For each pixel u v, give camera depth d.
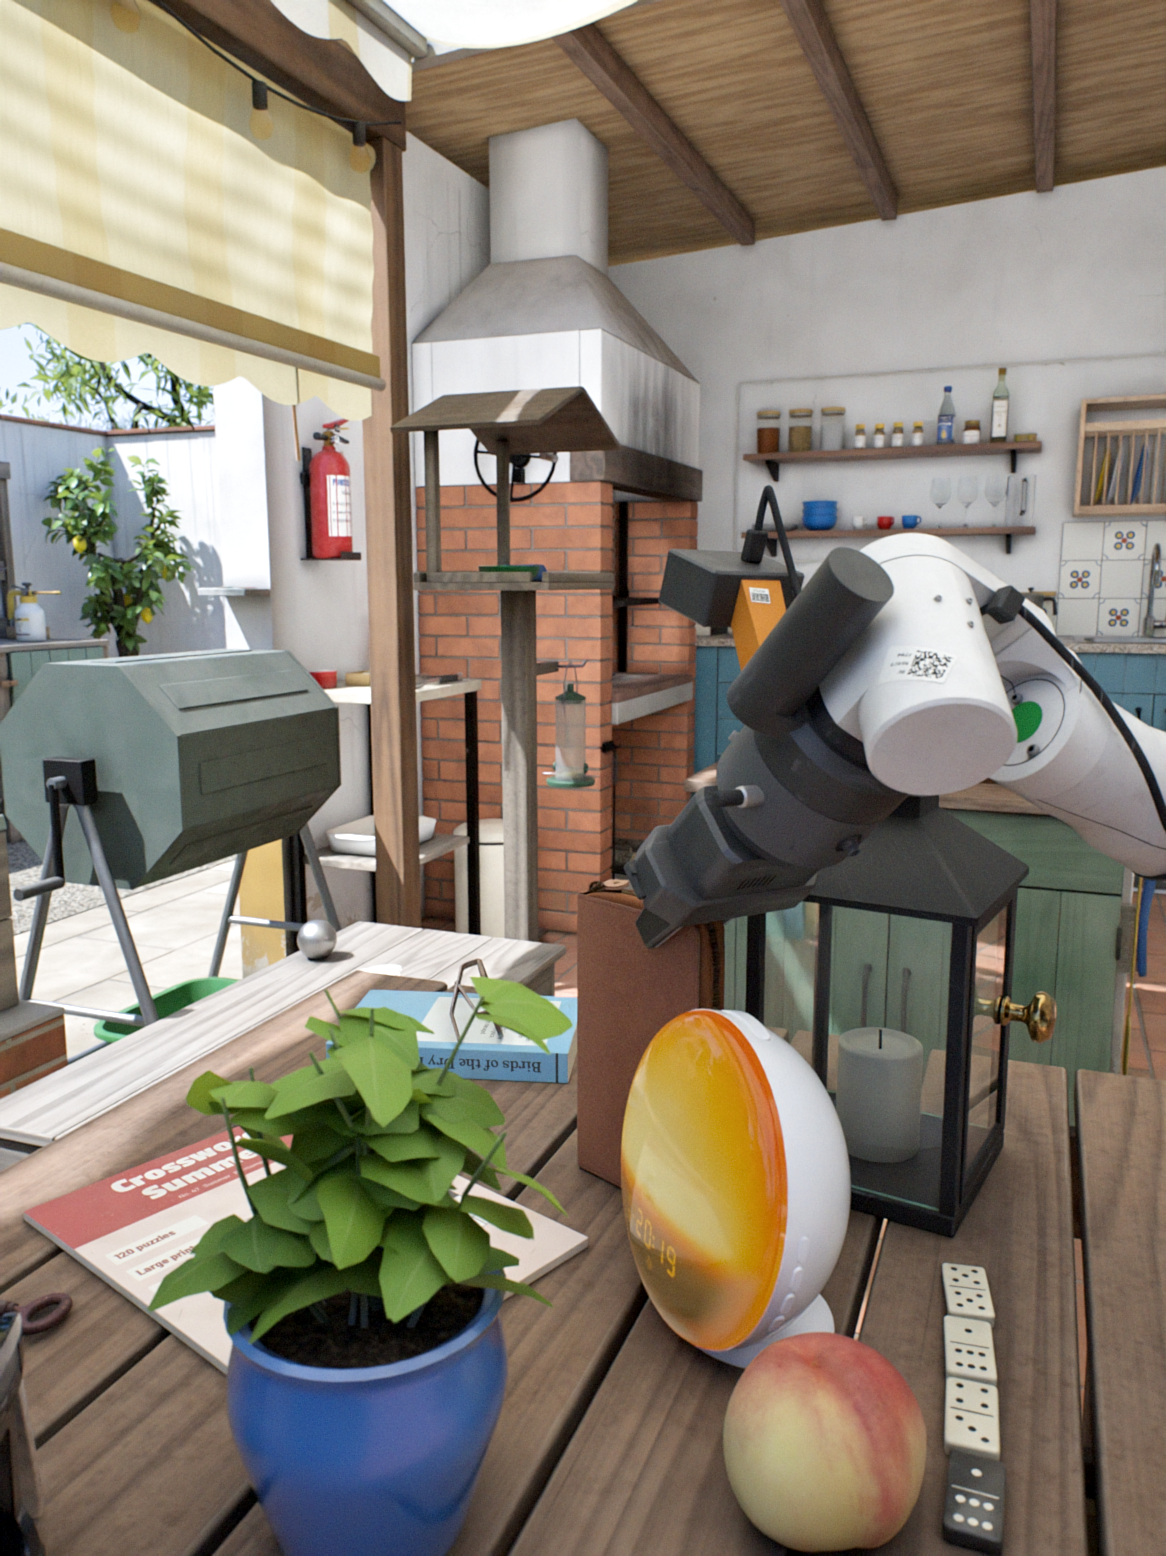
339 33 2.261
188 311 2.025
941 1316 0.659
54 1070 2.055
